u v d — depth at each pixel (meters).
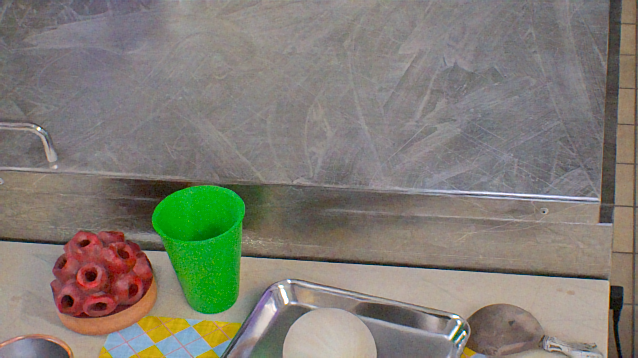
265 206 1.253
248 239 1.283
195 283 1.195
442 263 1.253
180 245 1.159
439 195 1.202
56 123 1.335
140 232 1.305
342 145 1.265
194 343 1.194
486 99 1.294
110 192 1.281
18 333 1.228
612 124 1.288
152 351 1.190
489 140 1.248
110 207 1.292
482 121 1.270
